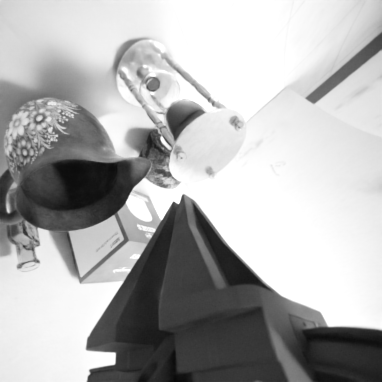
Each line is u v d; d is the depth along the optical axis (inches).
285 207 52.55
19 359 8.72
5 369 8.45
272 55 48.61
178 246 3.22
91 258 12.44
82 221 8.97
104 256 11.87
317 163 50.27
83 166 10.59
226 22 39.22
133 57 8.50
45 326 9.88
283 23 45.10
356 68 61.46
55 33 7.56
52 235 13.69
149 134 11.45
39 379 8.82
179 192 73.08
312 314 2.74
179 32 8.90
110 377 4.22
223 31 39.89
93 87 9.07
